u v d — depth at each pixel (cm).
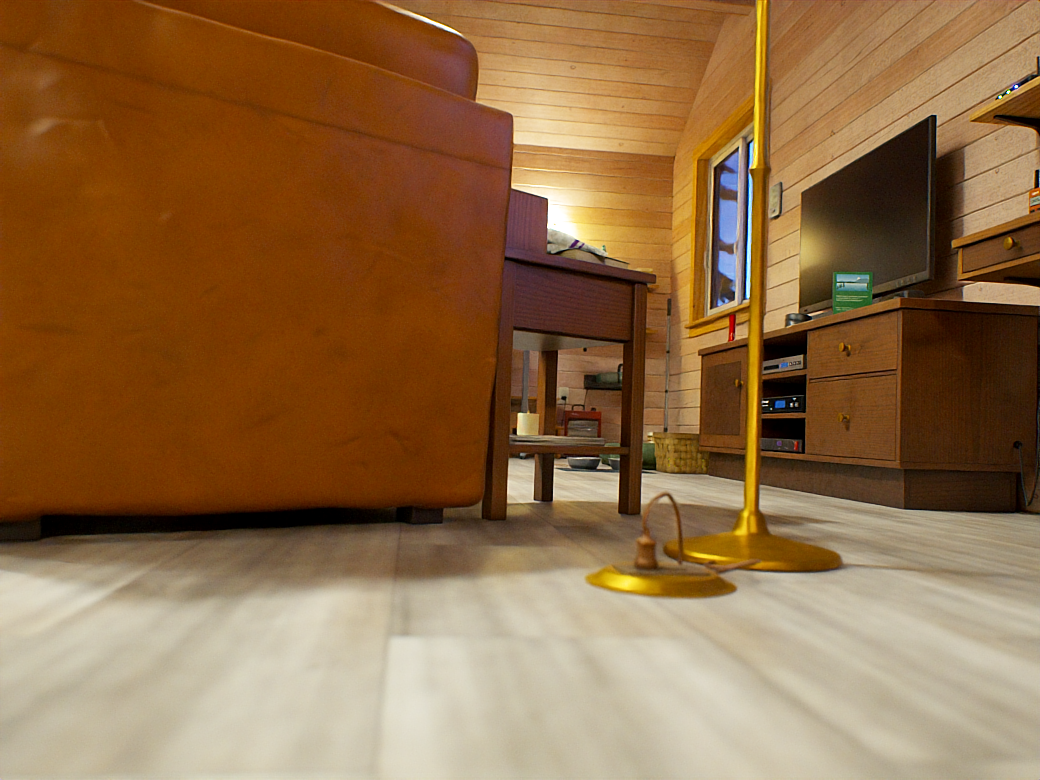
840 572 124.8
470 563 120.9
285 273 142.2
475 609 90.6
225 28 135.3
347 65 146.6
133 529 143.8
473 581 107.0
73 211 123.4
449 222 160.4
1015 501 249.4
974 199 281.9
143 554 118.5
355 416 151.3
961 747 54.7
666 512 209.5
